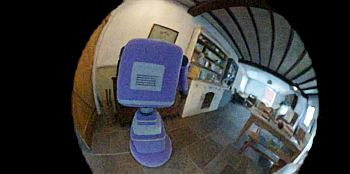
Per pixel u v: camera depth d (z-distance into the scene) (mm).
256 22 542
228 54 2139
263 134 1871
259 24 539
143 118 502
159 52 341
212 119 2020
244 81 6441
